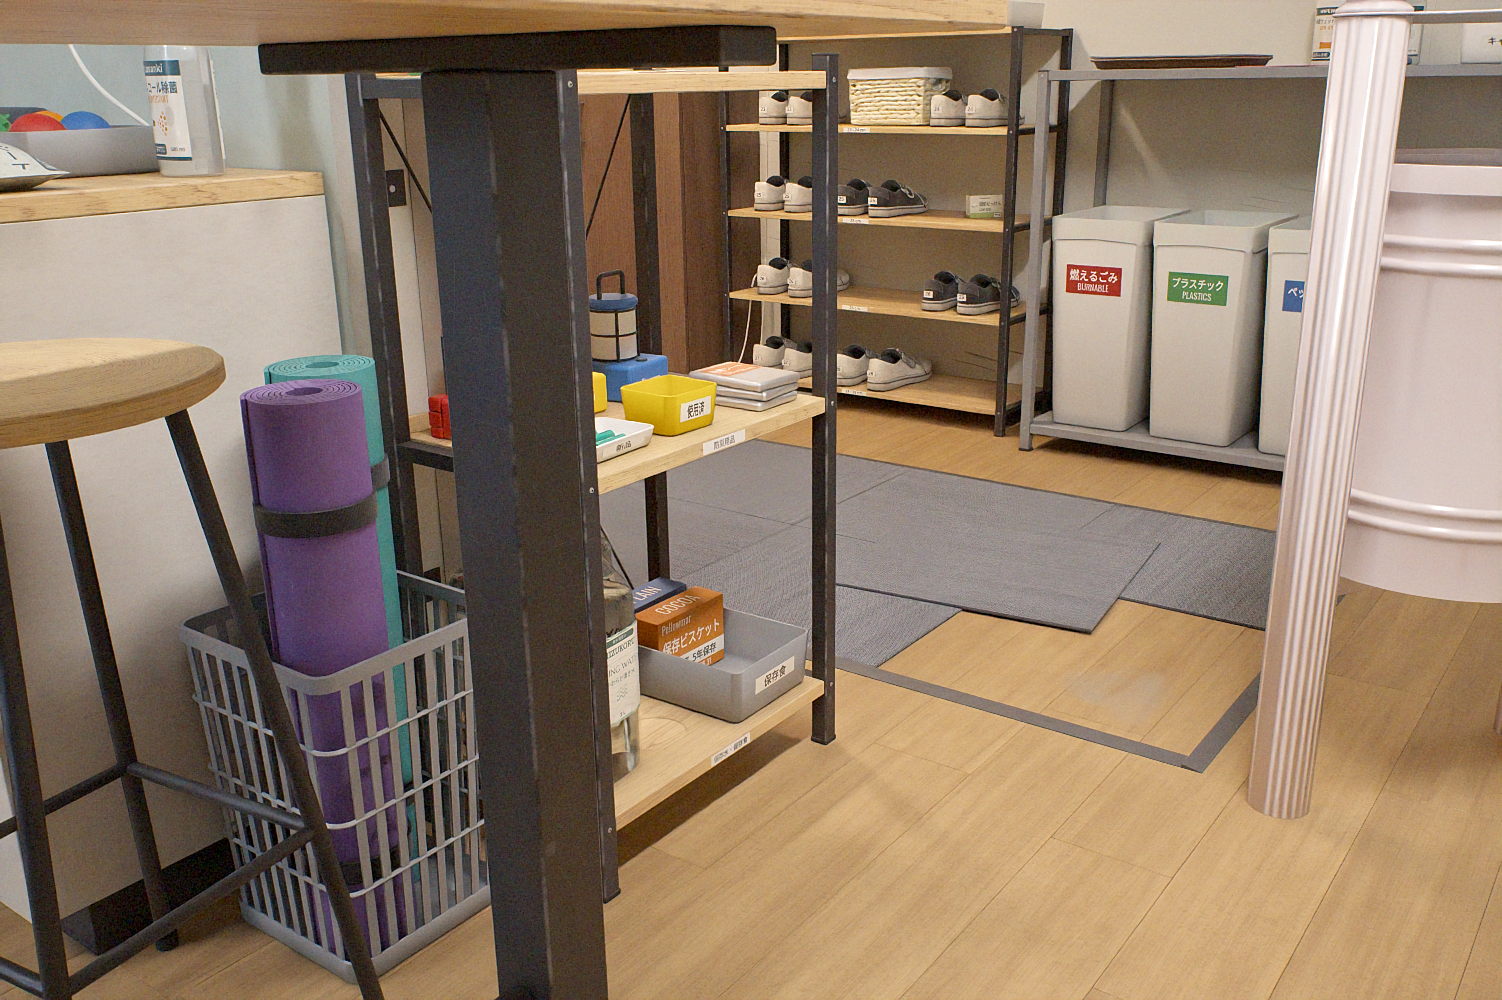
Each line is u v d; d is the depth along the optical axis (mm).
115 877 1414
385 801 1362
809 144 3892
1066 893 1511
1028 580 2415
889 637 2192
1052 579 2418
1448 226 1437
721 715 1708
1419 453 1512
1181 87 3226
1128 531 2682
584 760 948
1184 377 3036
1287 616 1584
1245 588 2378
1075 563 2495
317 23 597
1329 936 1430
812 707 1848
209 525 1102
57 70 1753
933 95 3415
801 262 4015
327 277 1500
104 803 1389
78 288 1276
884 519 2774
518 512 853
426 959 1412
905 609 2306
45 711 1321
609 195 3901
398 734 1390
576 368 1316
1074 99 3390
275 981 1381
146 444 1359
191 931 1465
